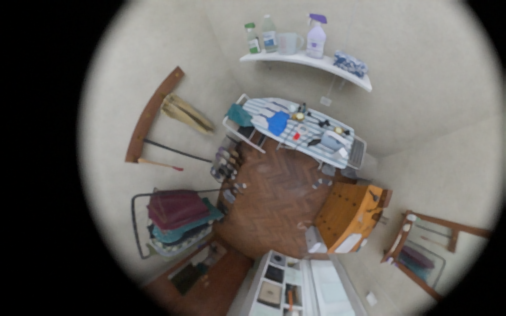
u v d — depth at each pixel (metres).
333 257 0.376
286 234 1.033
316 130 0.770
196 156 0.676
